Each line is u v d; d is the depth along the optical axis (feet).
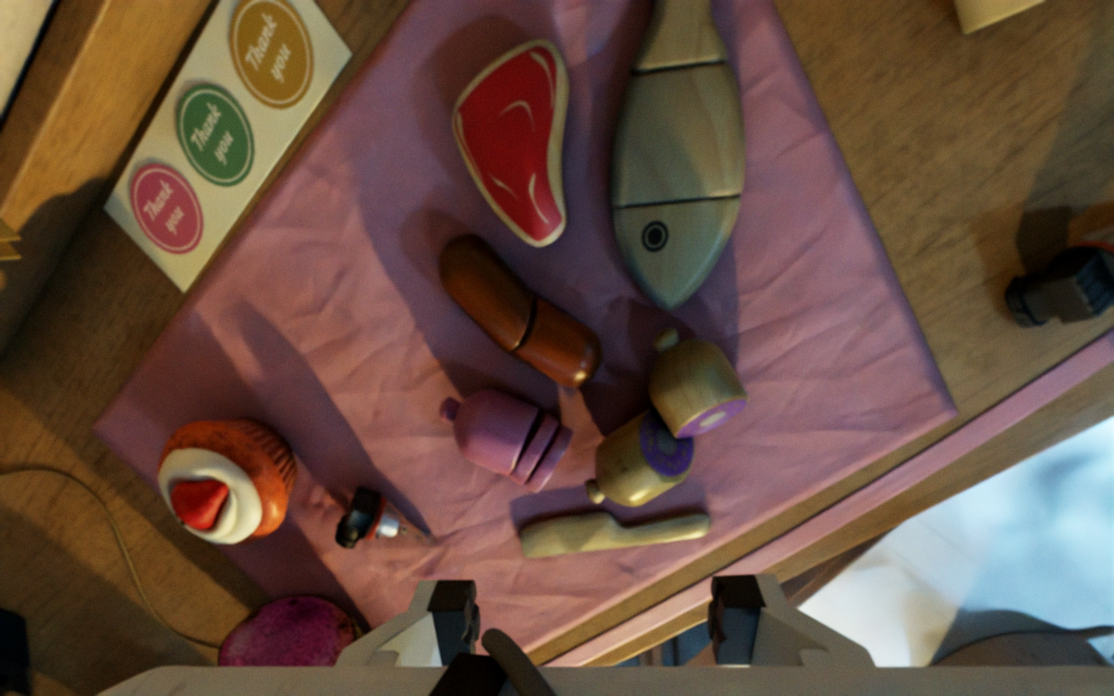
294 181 1.039
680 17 0.820
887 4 0.817
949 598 1.606
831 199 0.939
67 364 1.293
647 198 0.935
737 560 1.300
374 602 1.518
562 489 1.273
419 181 1.011
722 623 0.495
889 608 1.650
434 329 1.137
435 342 1.149
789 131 0.903
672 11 0.818
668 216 0.944
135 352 1.255
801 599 1.694
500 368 1.157
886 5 0.818
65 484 1.468
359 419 1.258
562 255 1.038
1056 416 1.056
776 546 1.268
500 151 0.913
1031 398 1.045
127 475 1.425
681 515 1.253
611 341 1.100
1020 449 1.094
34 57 0.849
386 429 1.261
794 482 1.189
